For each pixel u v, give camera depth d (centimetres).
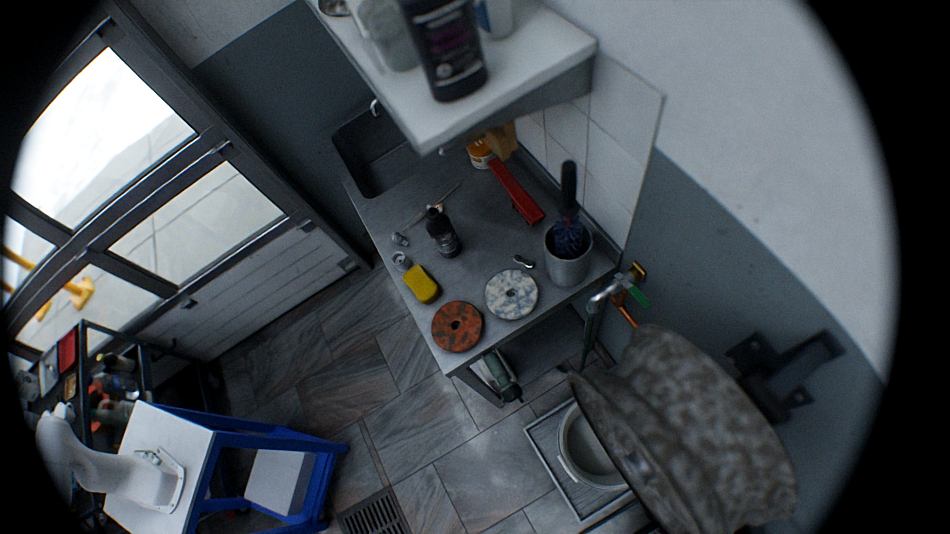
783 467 44.0
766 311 54.7
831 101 29.5
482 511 157.0
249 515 179.6
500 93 54.8
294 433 177.4
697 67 42.5
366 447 180.3
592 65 59.6
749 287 55.8
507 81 55.5
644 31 46.5
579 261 84.4
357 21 64.7
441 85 53.4
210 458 106.6
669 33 43.1
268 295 202.9
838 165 32.4
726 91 40.7
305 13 116.7
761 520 48.9
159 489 97.2
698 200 56.4
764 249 48.8
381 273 218.5
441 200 117.3
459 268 106.5
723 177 48.9
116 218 129.3
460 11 45.1
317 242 191.2
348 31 72.7
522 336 166.3
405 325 201.4
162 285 162.8
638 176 66.6
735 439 46.3
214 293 182.5
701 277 66.8
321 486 164.0
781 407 42.7
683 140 52.1
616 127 64.2
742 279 56.4
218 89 121.1
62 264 129.0
